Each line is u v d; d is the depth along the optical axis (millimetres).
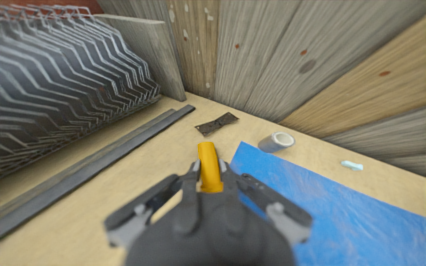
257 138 211
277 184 157
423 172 179
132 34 164
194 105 273
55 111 119
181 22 172
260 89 200
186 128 222
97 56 126
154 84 193
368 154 204
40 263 105
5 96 88
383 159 192
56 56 107
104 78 135
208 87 274
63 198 139
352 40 108
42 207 124
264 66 168
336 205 142
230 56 177
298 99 185
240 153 188
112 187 149
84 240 115
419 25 83
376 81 120
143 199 74
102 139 199
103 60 130
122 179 156
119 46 137
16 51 94
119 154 169
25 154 133
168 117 226
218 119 224
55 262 105
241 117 249
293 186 156
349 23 100
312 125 210
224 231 53
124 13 214
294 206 68
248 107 255
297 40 124
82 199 139
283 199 74
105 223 57
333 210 139
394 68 106
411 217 137
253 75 188
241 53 166
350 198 148
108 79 135
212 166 141
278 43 138
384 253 116
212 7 141
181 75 289
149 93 201
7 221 115
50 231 119
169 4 158
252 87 210
